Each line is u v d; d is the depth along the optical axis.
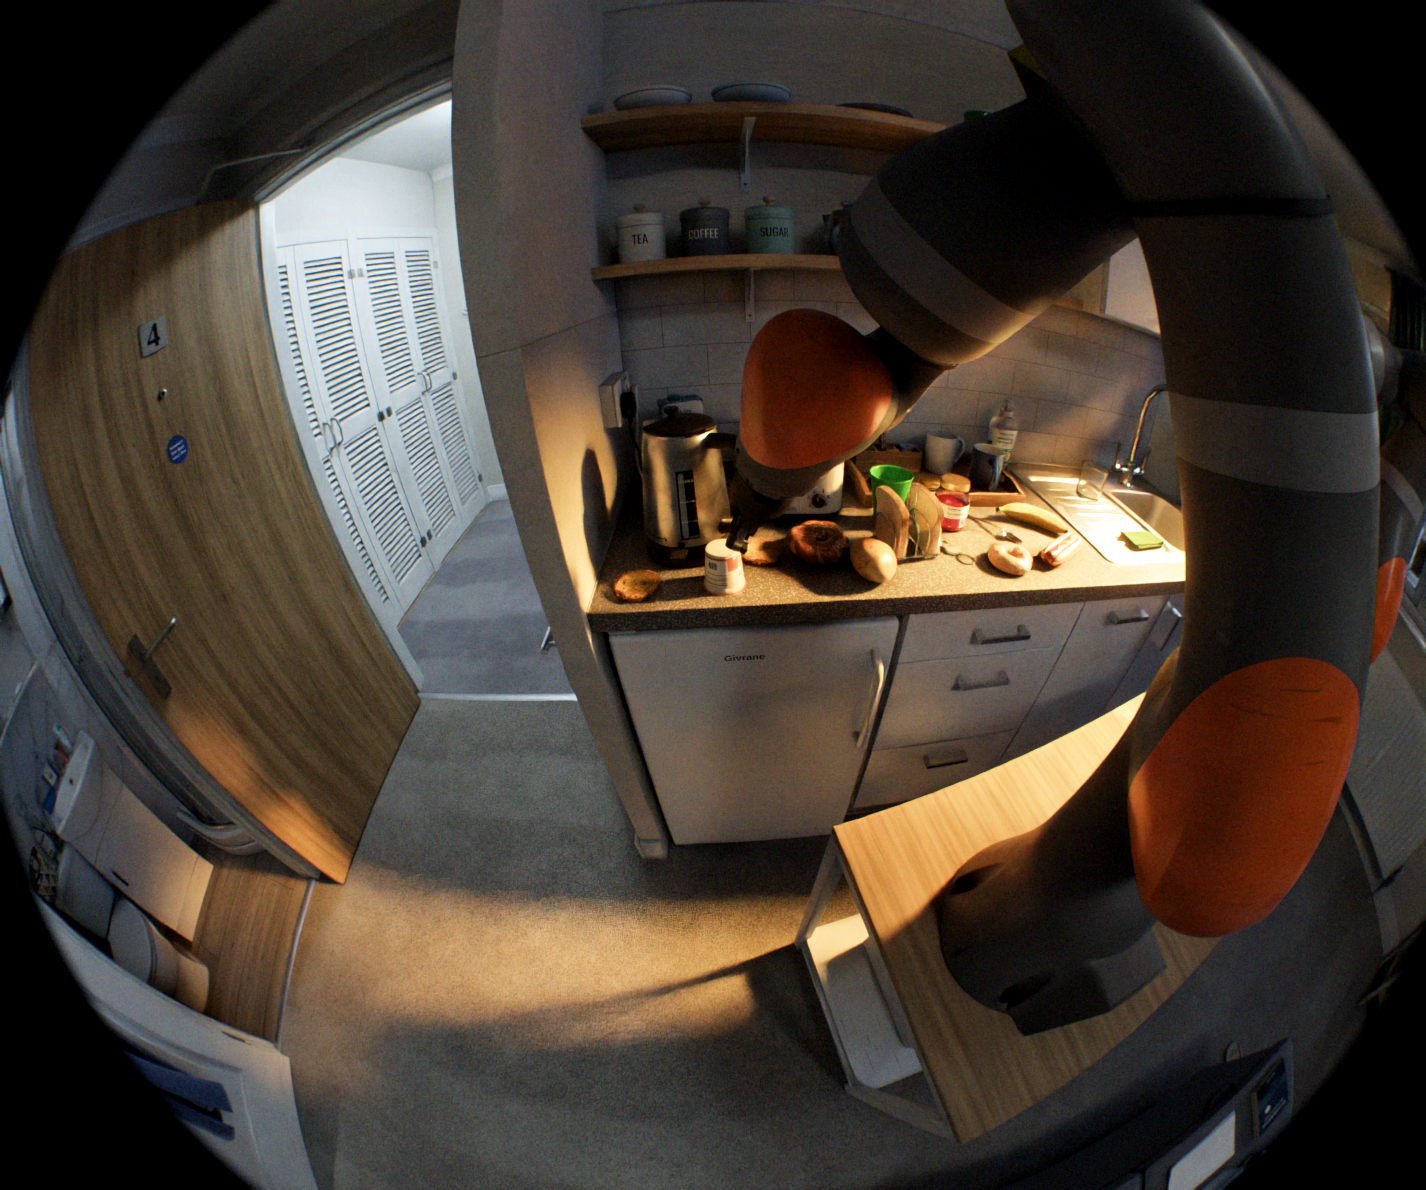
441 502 2.577
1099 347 0.957
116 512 0.352
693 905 1.132
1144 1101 0.371
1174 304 0.112
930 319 0.228
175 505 0.553
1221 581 0.139
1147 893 0.168
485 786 1.419
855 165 0.729
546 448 0.554
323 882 1.017
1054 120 0.120
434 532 2.498
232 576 0.778
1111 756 0.314
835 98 0.615
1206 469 0.137
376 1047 0.629
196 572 0.644
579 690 0.796
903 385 0.395
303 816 0.943
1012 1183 0.332
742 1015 0.880
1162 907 0.153
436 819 1.297
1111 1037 0.257
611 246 0.838
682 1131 0.613
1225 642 0.137
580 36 0.371
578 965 0.975
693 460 0.700
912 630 0.800
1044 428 1.125
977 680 0.899
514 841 1.266
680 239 0.841
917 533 0.823
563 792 1.419
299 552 1.055
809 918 0.786
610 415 0.838
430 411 2.352
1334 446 0.067
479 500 3.065
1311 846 0.080
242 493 0.795
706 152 0.709
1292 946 0.455
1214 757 0.135
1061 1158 0.341
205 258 0.394
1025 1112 0.518
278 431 0.904
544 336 0.521
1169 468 1.189
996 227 0.162
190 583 0.623
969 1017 0.338
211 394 0.607
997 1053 0.293
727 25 0.475
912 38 0.467
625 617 0.719
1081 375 1.016
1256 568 0.118
